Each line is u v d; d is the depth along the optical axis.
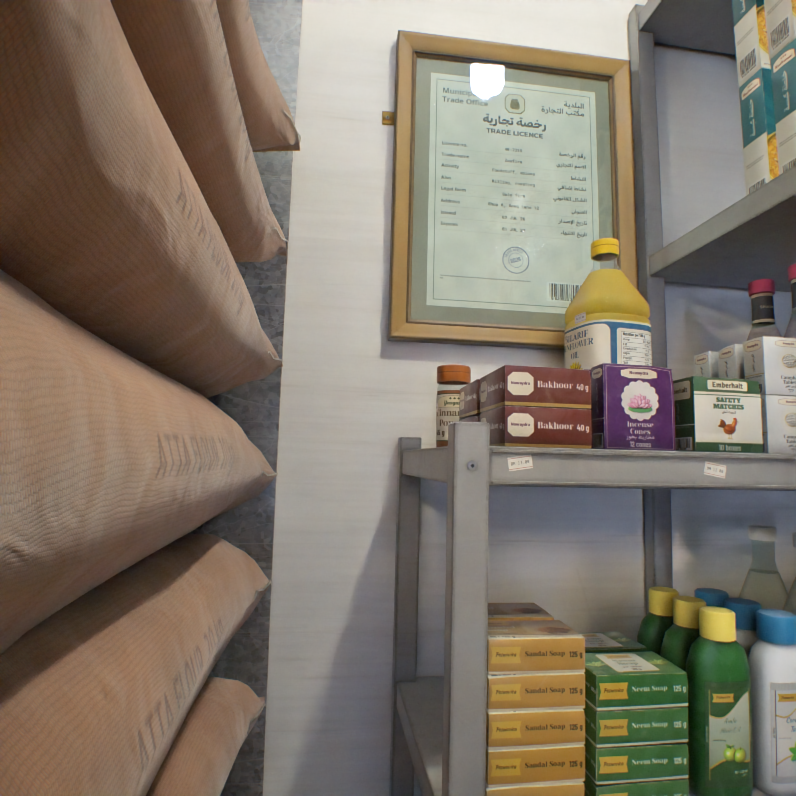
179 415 0.325
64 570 0.189
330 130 0.892
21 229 0.188
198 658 0.379
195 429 0.357
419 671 0.817
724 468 0.508
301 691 0.793
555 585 0.858
